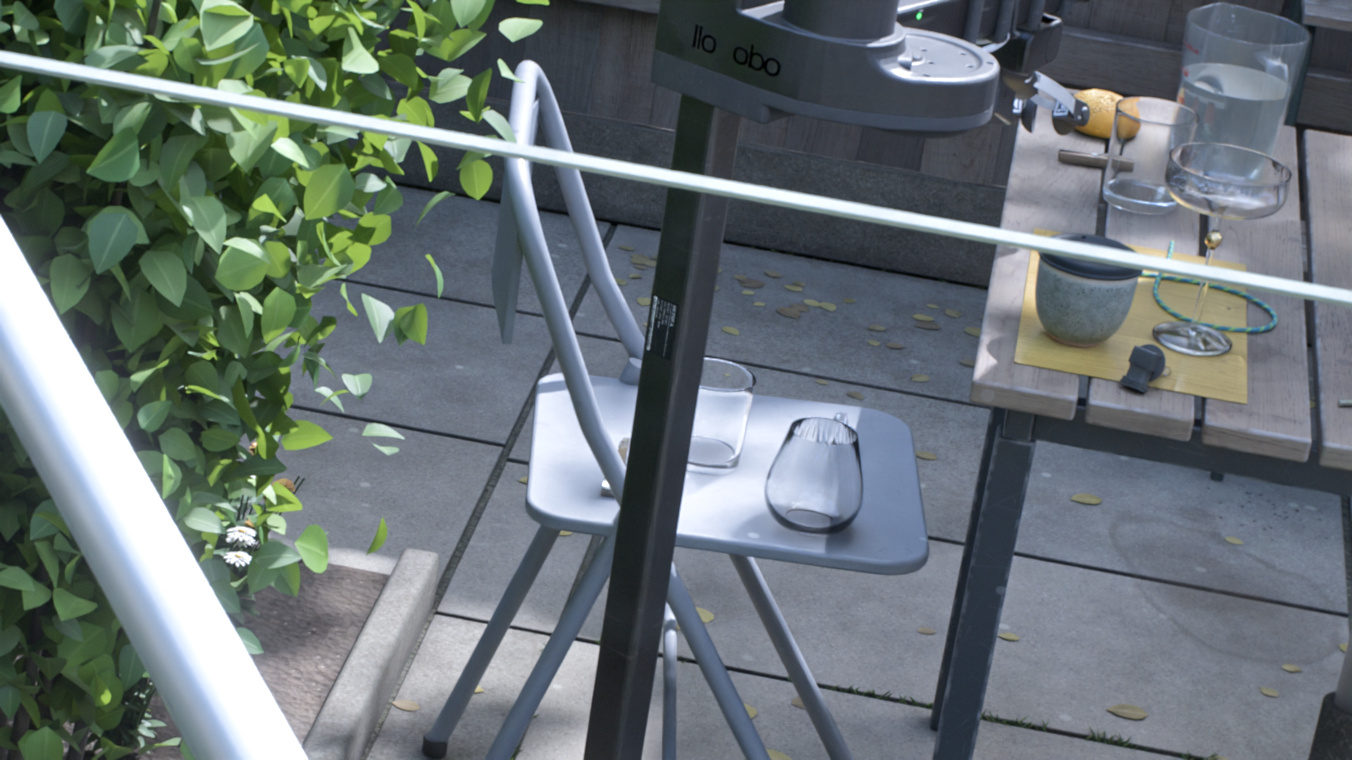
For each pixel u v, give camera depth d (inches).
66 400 32.56
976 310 204.46
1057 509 180.51
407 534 168.99
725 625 164.22
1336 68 198.85
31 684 112.70
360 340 189.76
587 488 132.50
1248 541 179.70
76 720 115.92
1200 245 200.76
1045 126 142.02
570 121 208.44
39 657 108.54
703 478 134.55
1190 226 133.20
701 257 108.98
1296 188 138.73
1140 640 167.94
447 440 179.35
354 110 112.01
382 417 180.98
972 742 123.84
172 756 145.77
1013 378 117.47
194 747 30.95
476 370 187.93
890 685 160.71
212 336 104.50
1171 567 175.78
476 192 111.34
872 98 103.49
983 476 151.90
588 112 208.15
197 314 101.02
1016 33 114.59
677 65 106.35
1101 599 171.51
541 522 130.44
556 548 169.55
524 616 162.69
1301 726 161.84
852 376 193.27
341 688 149.39
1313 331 125.81
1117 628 168.82
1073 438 118.77
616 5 203.63
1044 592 171.47
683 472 112.77
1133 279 119.32
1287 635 170.32
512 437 181.30
